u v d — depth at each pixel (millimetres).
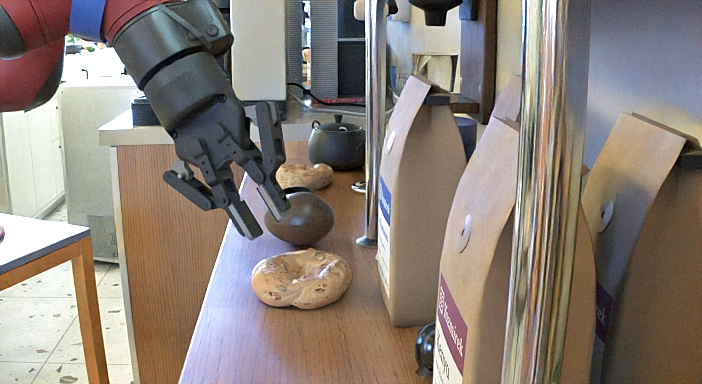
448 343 373
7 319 2688
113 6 640
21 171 3598
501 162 347
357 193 1019
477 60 998
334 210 941
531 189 219
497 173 347
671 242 353
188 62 643
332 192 1032
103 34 669
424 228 574
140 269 1704
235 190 684
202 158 662
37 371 2291
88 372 1435
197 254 1702
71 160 3226
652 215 344
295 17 2032
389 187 583
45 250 1259
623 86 570
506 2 905
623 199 372
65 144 3214
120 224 1674
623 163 391
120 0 638
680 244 353
